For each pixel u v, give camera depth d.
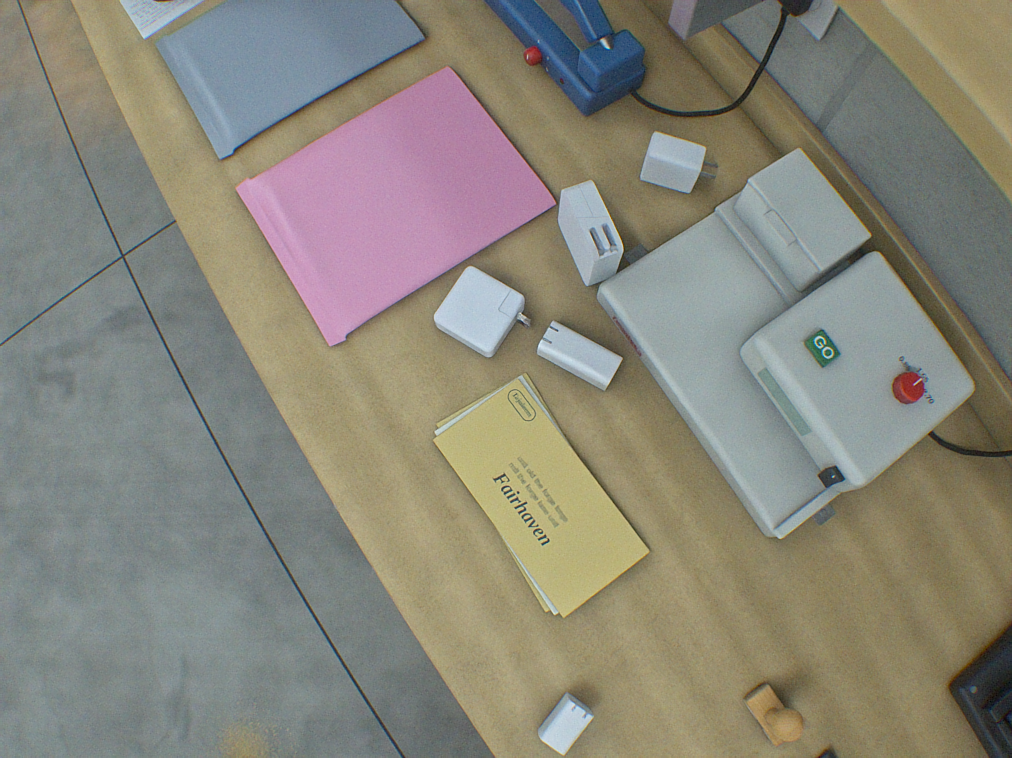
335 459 0.769
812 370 0.662
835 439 0.648
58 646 1.580
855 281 0.682
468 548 0.745
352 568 1.618
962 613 0.712
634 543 0.730
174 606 1.603
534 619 0.727
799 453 0.719
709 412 0.731
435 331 0.799
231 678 1.563
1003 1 0.283
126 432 1.702
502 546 0.745
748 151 0.844
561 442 0.756
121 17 0.923
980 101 0.269
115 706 1.547
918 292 0.751
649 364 0.763
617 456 0.763
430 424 0.776
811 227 0.693
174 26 0.913
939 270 0.728
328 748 1.524
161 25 0.915
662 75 0.872
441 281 0.813
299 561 1.624
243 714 1.543
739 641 0.716
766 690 0.687
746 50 0.801
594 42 0.827
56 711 1.542
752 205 0.730
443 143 0.837
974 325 0.720
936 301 0.730
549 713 0.704
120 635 1.587
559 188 0.836
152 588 1.613
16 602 1.605
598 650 0.718
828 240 0.689
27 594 1.610
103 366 1.743
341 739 1.529
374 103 0.870
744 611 0.723
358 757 1.519
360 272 0.801
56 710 1.542
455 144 0.836
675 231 0.821
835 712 0.694
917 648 0.706
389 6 0.888
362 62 0.869
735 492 0.742
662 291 0.762
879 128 0.691
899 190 0.718
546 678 0.712
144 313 1.773
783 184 0.704
